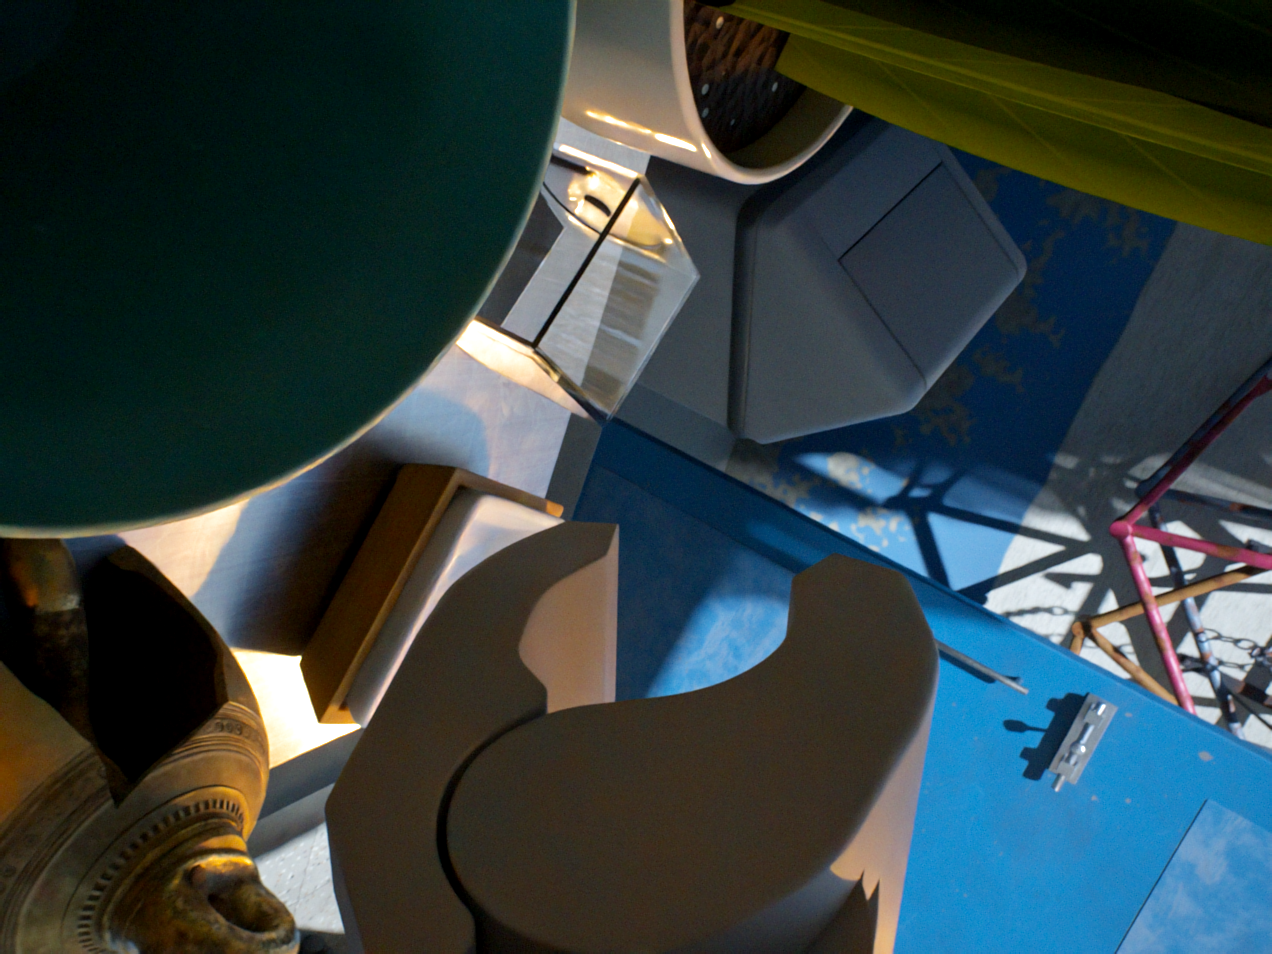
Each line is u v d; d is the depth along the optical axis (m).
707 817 0.123
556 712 0.141
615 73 0.265
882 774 0.132
